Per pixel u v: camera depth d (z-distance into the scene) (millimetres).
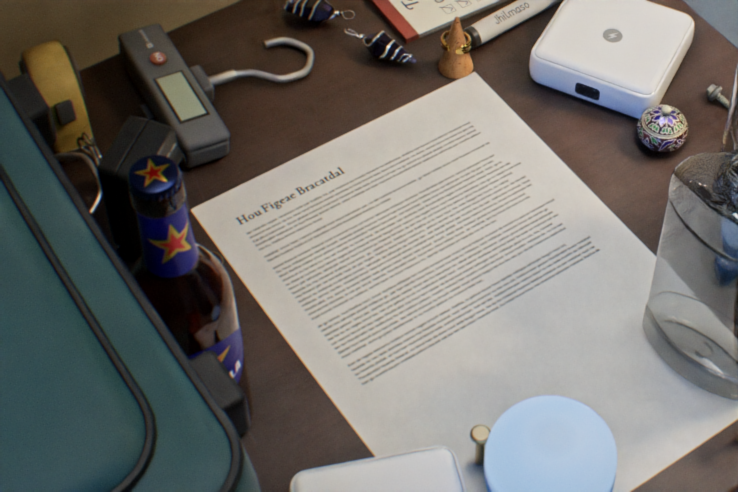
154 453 591
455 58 1072
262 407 872
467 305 942
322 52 1087
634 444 883
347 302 933
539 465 794
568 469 795
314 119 1040
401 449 863
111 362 616
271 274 942
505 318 938
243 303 923
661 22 1102
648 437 887
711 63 1121
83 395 595
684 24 1103
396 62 1088
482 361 913
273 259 950
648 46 1082
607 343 933
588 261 977
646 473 870
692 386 917
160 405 607
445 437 872
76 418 587
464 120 1054
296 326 916
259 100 1047
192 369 624
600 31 1088
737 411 907
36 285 631
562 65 1063
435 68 1087
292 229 969
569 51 1070
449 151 1032
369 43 1077
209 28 1092
